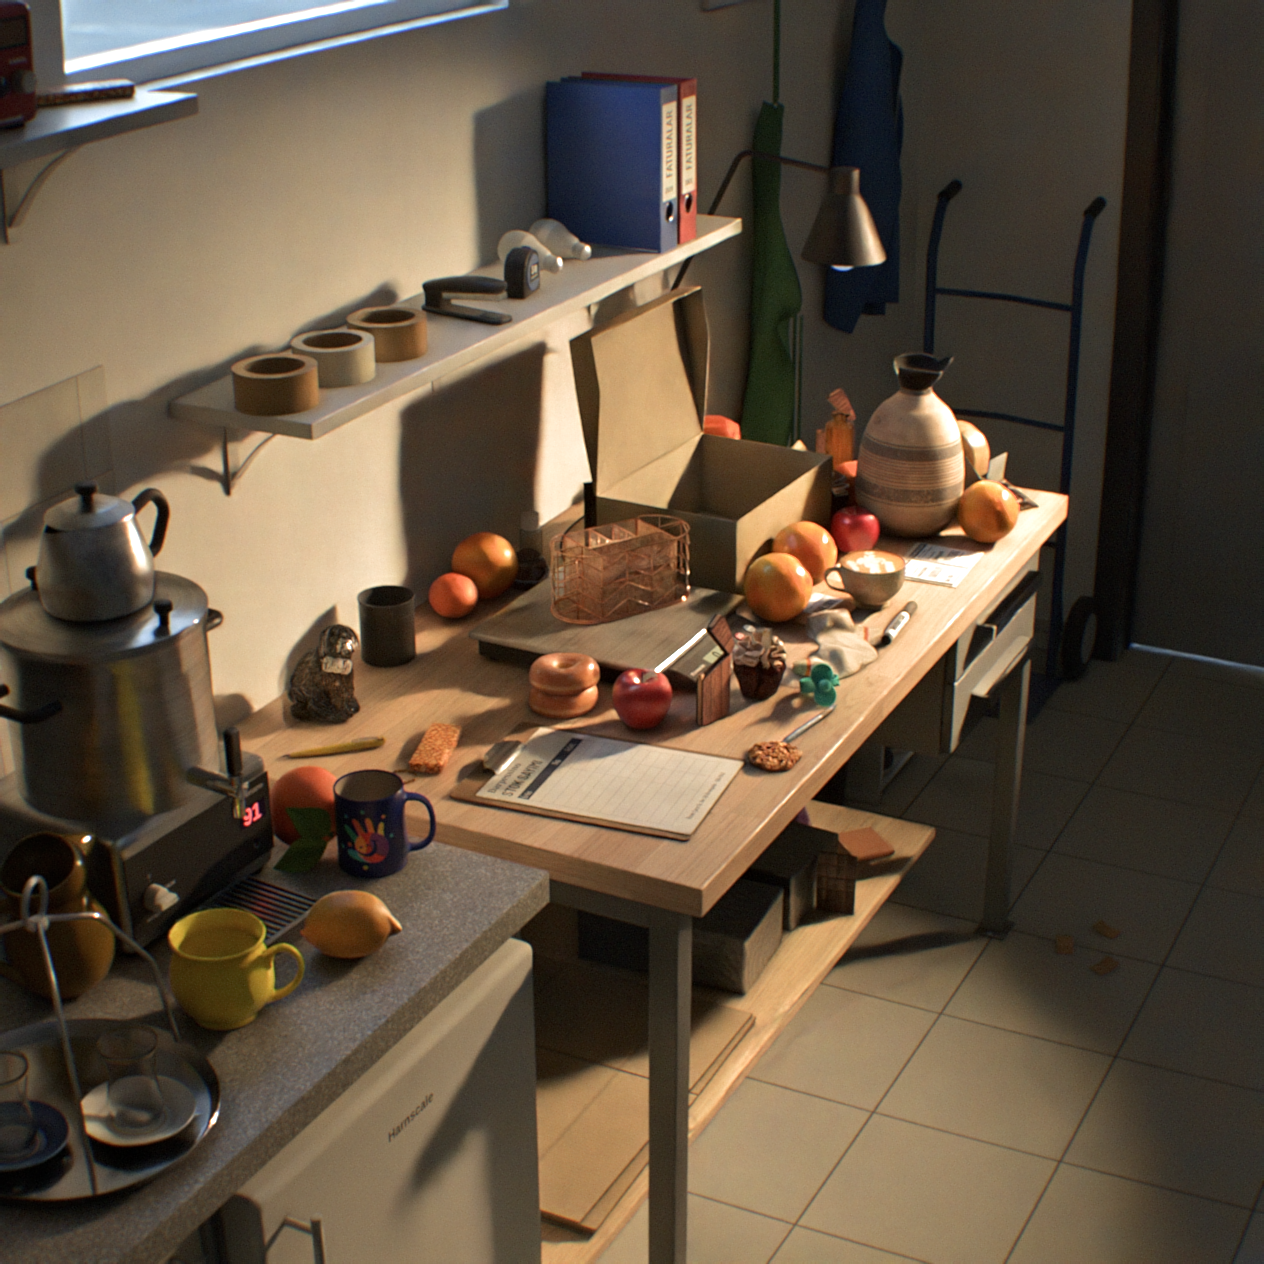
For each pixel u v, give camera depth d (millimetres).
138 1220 1839
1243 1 4504
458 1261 2378
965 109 4804
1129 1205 3225
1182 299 4836
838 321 4458
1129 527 5010
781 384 4103
